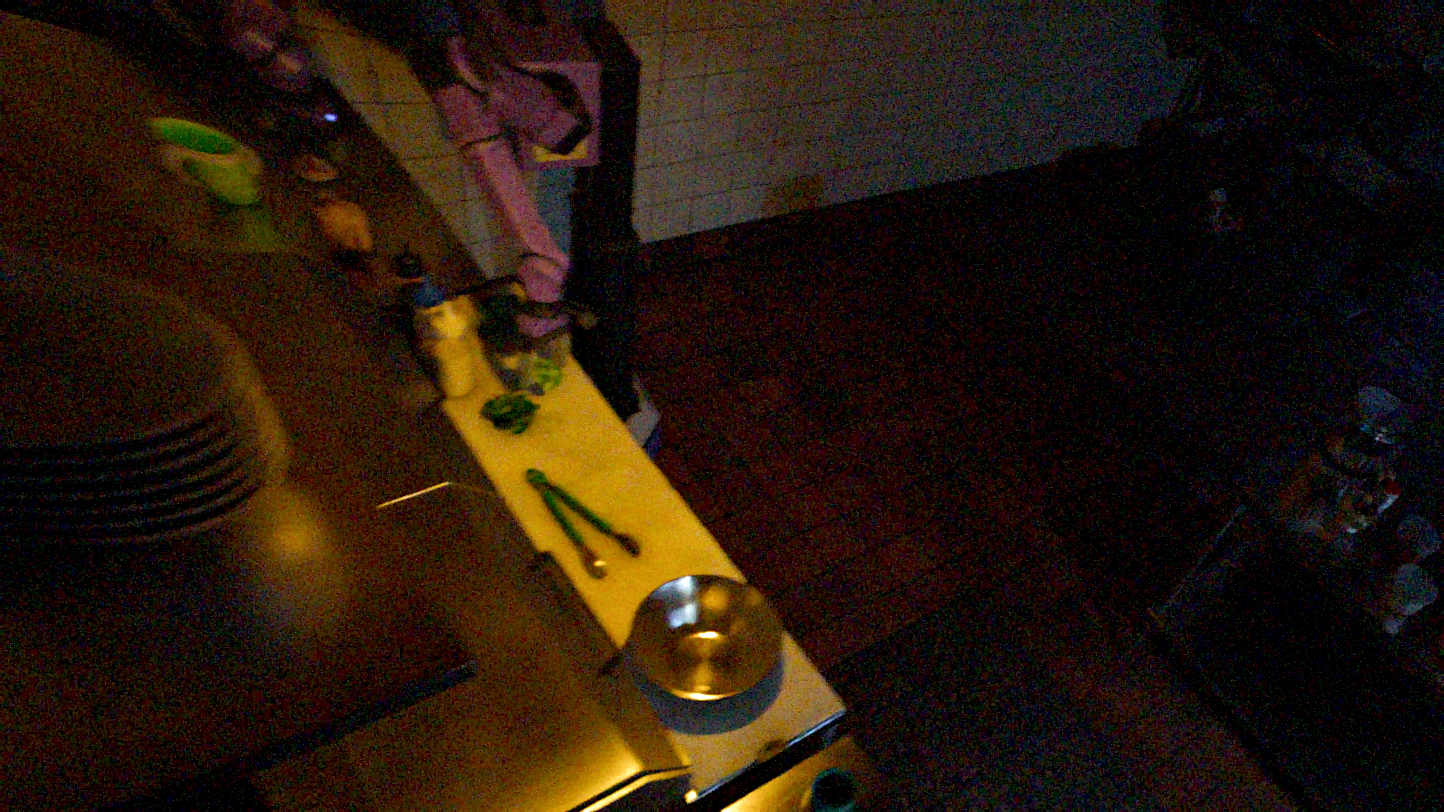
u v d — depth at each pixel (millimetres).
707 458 3111
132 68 2036
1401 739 3059
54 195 1065
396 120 2503
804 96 3371
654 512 1839
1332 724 3010
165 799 791
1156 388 4152
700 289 3543
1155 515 3693
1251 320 4697
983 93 3980
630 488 1851
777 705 1701
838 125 3583
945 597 3124
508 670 1392
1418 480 2832
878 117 3689
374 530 958
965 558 3245
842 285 3823
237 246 1868
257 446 862
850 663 2858
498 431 1818
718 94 3120
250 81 1841
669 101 3013
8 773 771
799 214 3788
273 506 935
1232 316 4689
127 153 1913
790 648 1774
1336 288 5221
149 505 801
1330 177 6026
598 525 1760
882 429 3452
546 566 1584
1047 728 2966
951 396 3676
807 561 3019
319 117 1872
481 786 1287
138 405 834
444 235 2065
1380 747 3008
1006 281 4214
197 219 1875
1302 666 3102
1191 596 3116
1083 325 4227
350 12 2311
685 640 1709
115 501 824
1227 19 4475
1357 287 5305
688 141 3182
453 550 1465
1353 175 5693
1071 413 3864
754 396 3332
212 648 846
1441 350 5232
